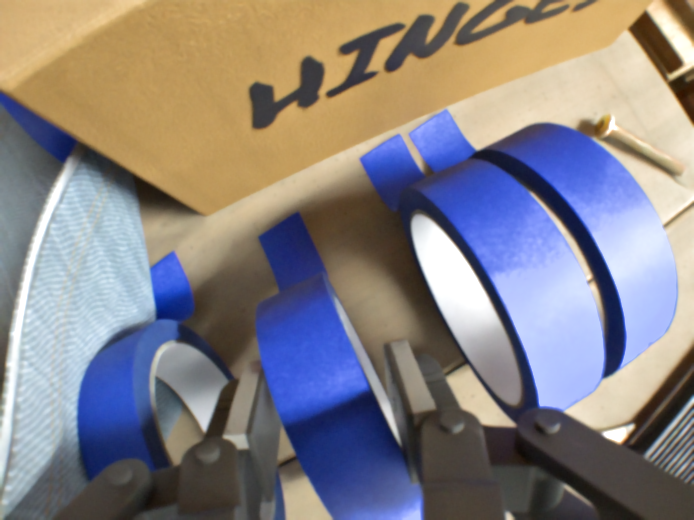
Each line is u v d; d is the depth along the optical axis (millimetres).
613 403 193
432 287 188
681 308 198
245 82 113
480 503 54
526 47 172
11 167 189
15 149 186
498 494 55
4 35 66
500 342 178
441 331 198
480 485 58
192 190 165
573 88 211
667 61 586
